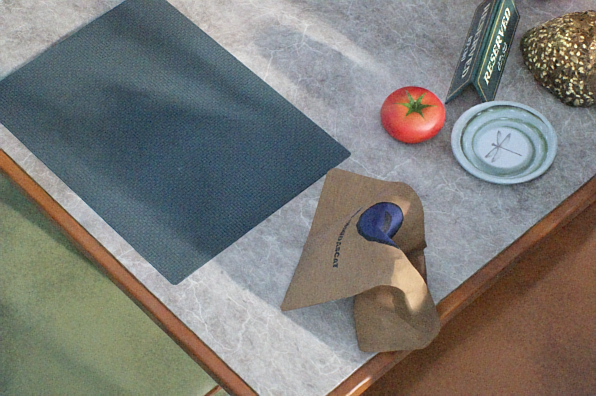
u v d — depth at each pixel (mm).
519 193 1208
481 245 1181
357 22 1312
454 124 1248
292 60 1290
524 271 1475
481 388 1404
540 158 1213
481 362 1419
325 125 1250
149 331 1448
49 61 1293
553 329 1439
